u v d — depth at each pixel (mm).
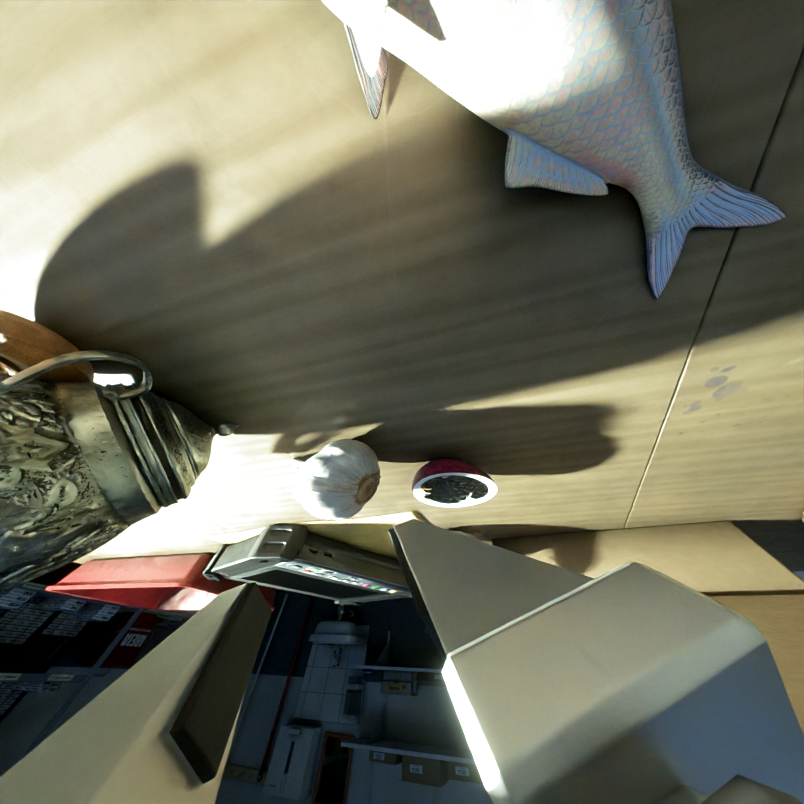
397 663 1973
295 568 277
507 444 173
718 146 75
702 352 120
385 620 2238
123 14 63
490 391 141
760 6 59
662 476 191
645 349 120
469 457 184
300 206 88
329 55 66
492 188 83
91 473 95
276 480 218
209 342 127
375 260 99
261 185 85
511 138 68
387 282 104
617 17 52
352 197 86
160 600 489
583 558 245
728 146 75
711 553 219
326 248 97
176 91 72
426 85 69
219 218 92
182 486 122
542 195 84
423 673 1717
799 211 84
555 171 74
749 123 71
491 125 74
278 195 87
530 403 146
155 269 104
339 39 65
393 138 76
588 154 69
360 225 91
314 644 2236
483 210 87
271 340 125
